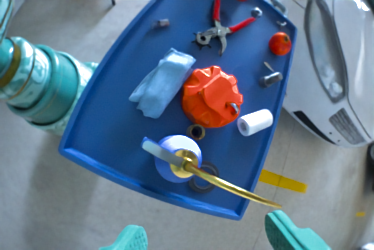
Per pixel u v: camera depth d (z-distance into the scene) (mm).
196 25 341
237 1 394
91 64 683
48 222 695
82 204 827
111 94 270
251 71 393
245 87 383
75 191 816
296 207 1567
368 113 799
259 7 427
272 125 387
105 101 265
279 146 1468
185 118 324
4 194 542
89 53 880
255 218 1340
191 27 336
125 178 268
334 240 2069
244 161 373
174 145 229
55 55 321
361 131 901
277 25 451
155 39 304
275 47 391
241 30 390
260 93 400
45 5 678
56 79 327
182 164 188
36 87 270
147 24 297
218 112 296
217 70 310
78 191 825
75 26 820
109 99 269
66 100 403
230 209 355
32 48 227
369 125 848
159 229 1021
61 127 443
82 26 844
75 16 812
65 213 765
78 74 444
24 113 279
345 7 637
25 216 610
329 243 1988
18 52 187
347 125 935
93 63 688
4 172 566
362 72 718
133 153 283
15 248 497
